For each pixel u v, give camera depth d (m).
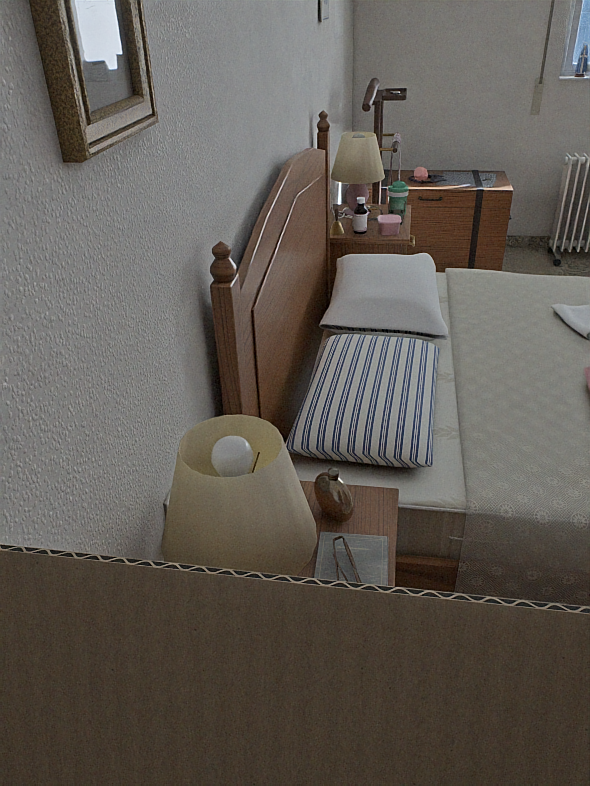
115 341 0.804
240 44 1.288
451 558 1.437
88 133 0.662
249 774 0.182
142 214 0.862
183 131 0.997
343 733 0.174
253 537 0.827
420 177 3.476
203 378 1.181
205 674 0.177
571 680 0.159
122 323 0.821
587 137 3.624
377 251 2.553
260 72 1.469
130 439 0.869
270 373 1.514
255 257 1.314
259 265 1.355
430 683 0.166
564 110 3.570
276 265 1.505
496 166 3.788
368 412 1.469
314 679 0.171
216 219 1.200
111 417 0.806
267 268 1.431
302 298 1.932
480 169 3.812
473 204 3.402
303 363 2.077
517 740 0.165
